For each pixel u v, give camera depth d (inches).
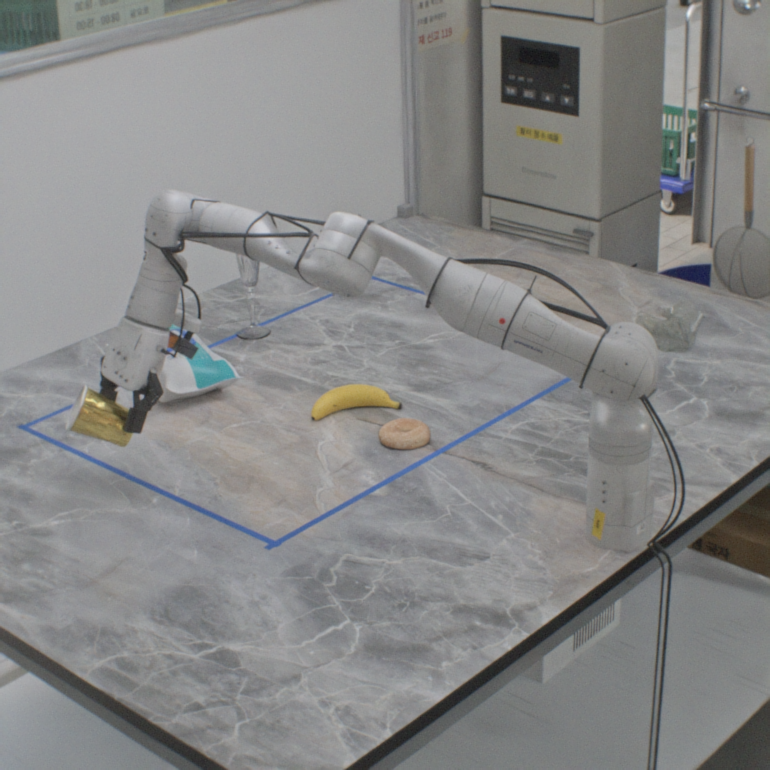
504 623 80.19
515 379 108.23
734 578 129.03
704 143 226.93
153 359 90.35
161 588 84.25
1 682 133.27
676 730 110.32
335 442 100.05
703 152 227.61
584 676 117.00
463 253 132.36
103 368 92.38
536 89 158.64
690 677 116.27
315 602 82.59
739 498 95.61
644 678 116.43
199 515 91.68
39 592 84.08
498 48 160.15
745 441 98.39
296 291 125.18
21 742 110.99
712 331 115.18
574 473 95.18
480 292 82.00
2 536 89.86
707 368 109.02
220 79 120.68
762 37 133.90
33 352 113.79
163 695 75.09
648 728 110.69
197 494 94.09
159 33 113.12
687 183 240.26
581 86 154.78
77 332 116.57
